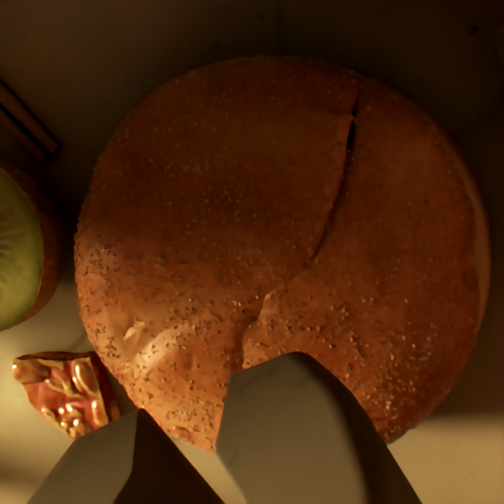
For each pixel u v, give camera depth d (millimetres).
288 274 221
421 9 253
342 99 222
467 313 216
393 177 214
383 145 216
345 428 124
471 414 254
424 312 214
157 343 237
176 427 241
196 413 234
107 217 240
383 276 213
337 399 133
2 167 270
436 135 222
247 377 155
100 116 291
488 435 253
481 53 248
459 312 215
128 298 238
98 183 248
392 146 216
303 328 220
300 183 219
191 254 229
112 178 244
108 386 295
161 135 236
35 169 301
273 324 222
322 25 264
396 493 112
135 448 150
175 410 236
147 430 162
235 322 226
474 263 232
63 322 301
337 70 231
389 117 219
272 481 120
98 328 247
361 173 216
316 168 218
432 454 259
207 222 228
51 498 147
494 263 250
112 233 239
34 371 296
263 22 270
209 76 237
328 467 116
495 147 248
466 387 255
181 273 230
